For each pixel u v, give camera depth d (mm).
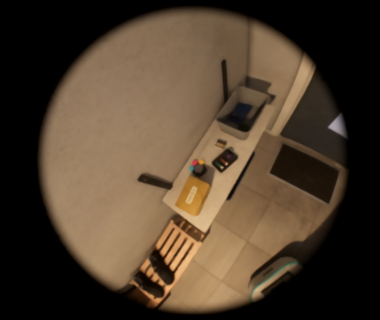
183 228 1268
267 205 1257
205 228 676
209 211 698
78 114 256
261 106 788
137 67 313
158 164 589
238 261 1160
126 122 366
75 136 270
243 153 751
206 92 636
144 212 680
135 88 339
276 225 1179
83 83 235
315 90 773
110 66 261
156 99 415
